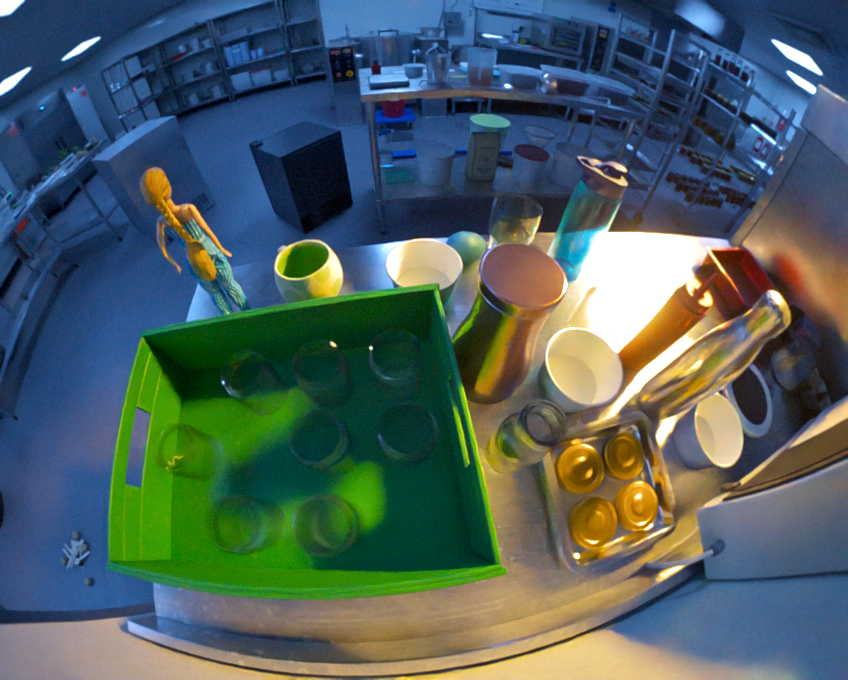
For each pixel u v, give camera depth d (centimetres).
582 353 41.8
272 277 54.2
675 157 289.7
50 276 212.1
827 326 30.3
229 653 20.1
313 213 193.0
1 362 118.2
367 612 27.8
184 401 41.1
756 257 53.1
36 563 77.1
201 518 32.5
